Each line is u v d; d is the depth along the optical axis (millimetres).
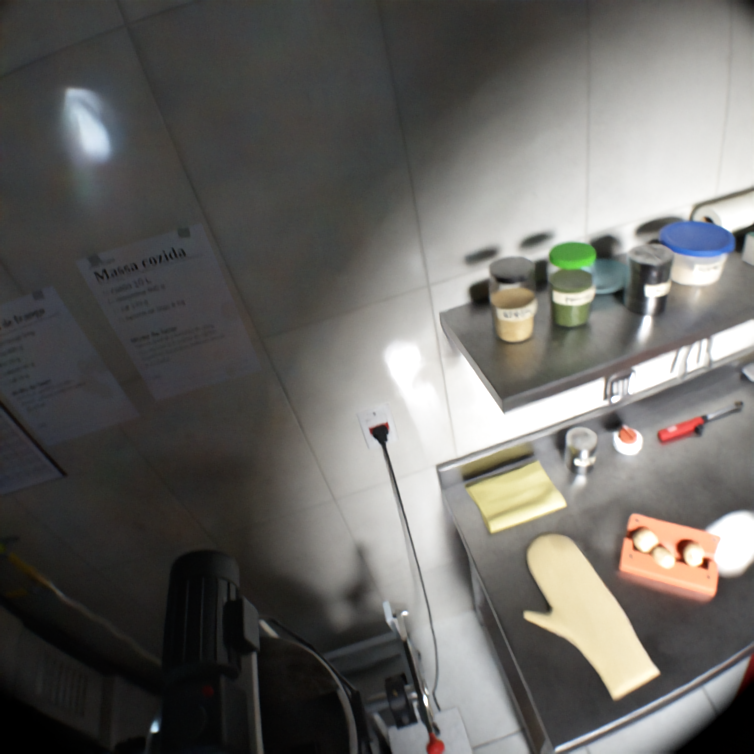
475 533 1028
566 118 713
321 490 1078
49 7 481
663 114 743
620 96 710
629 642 755
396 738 837
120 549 1044
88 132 575
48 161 580
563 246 706
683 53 687
